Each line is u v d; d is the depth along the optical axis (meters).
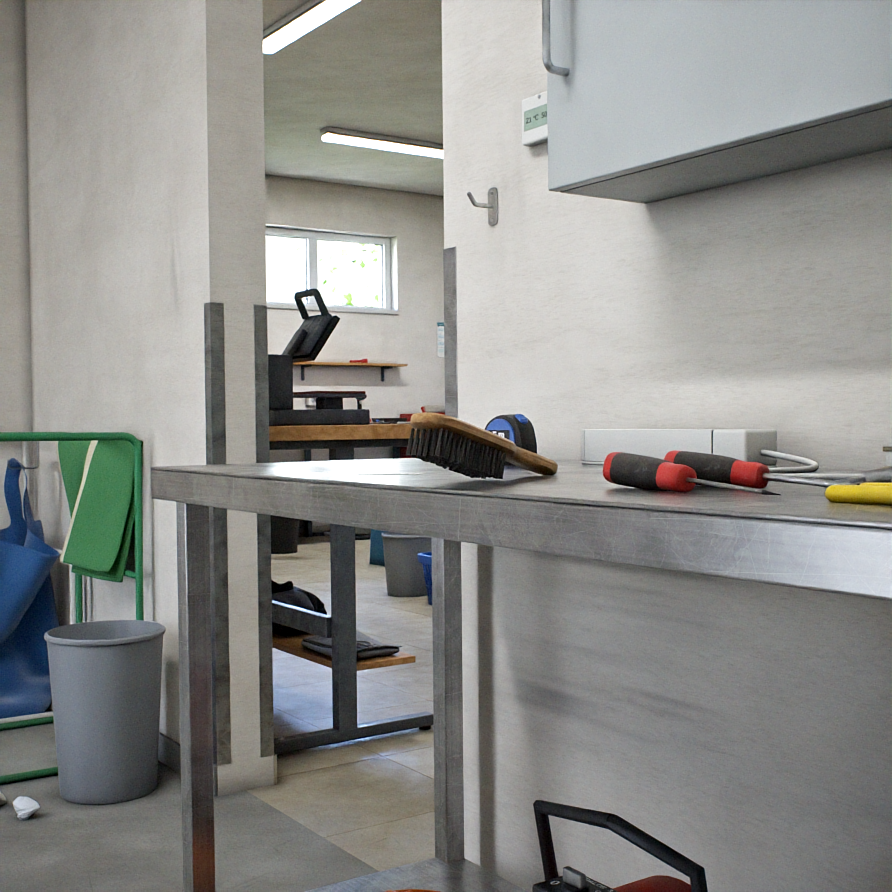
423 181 9.302
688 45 1.268
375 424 3.494
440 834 1.870
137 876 2.325
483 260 1.874
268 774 2.898
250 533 2.860
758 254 1.410
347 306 9.522
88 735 2.752
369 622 5.244
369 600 5.888
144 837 2.545
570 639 1.718
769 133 1.184
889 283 1.262
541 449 1.764
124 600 3.350
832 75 1.116
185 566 1.602
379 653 3.374
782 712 1.397
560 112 1.448
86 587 3.644
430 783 2.906
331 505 1.187
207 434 2.817
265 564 2.882
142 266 3.164
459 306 1.933
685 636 1.526
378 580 6.624
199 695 1.614
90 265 3.535
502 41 1.819
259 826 2.608
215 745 2.823
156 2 3.034
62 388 3.805
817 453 1.346
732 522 0.746
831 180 1.321
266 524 2.882
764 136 1.197
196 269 2.853
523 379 1.796
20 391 4.091
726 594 1.466
